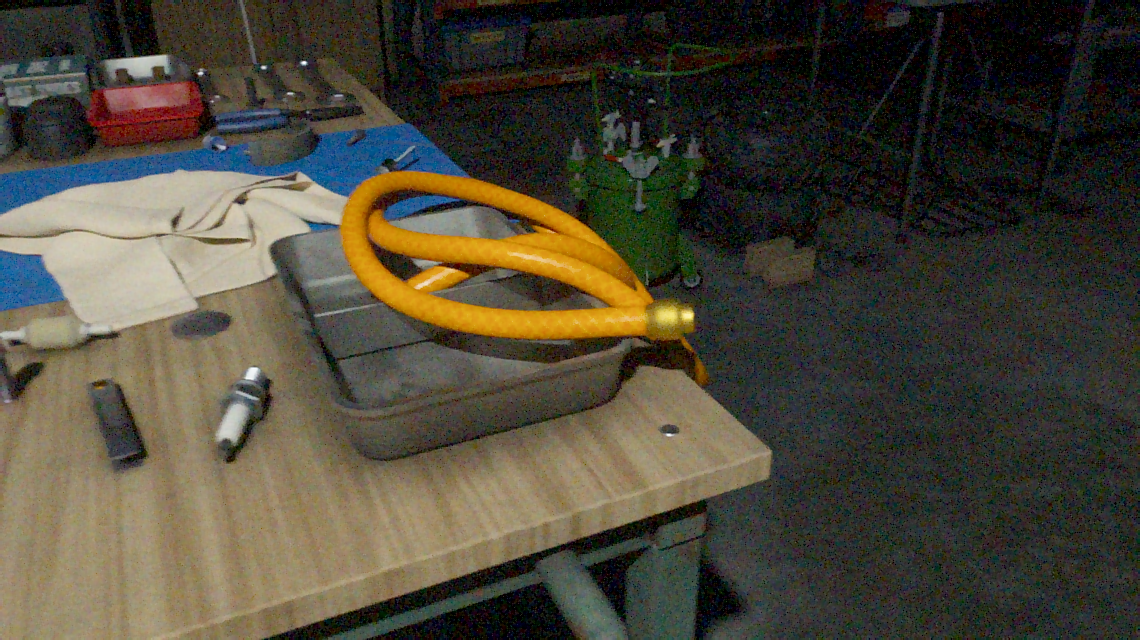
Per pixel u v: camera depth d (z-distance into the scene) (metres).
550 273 0.548
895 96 4.340
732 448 0.486
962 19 2.828
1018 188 3.187
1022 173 3.338
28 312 0.632
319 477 0.466
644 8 4.875
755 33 5.124
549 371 0.482
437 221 0.685
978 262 2.644
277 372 0.559
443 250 0.561
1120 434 1.880
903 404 1.984
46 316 0.627
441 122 3.992
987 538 1.604
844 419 1.935
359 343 0.566
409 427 0.467
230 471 0.471
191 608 0.387
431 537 0.425
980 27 5.892
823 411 1.963
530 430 0.502
